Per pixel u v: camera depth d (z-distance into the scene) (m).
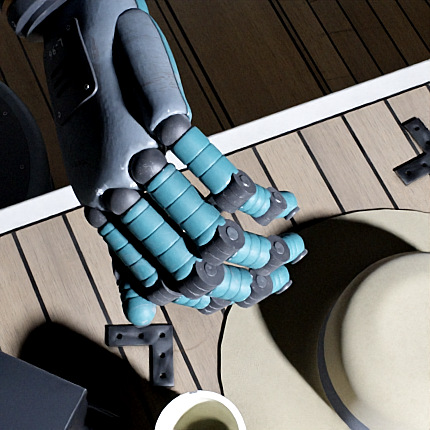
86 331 0.985
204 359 0.978
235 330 0.987
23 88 1.828
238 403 0.953
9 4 0.474
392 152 1.094
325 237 1.035
